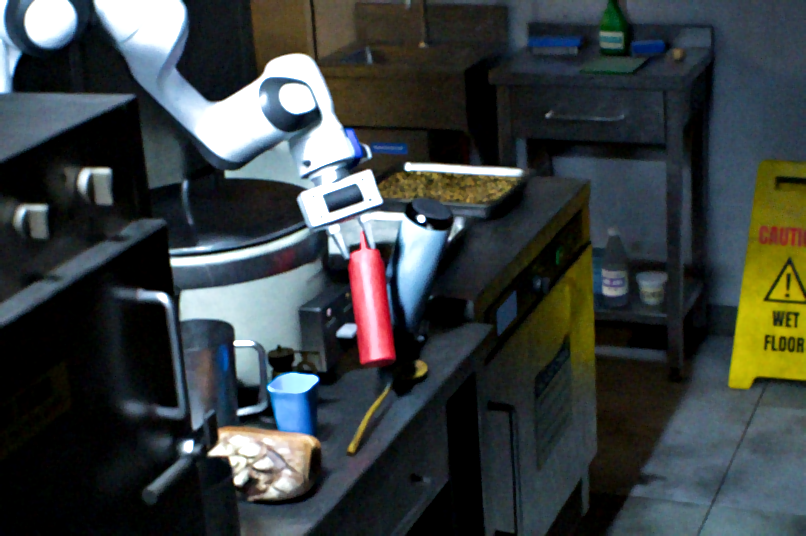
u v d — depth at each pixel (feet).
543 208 10.479
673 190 14.207
